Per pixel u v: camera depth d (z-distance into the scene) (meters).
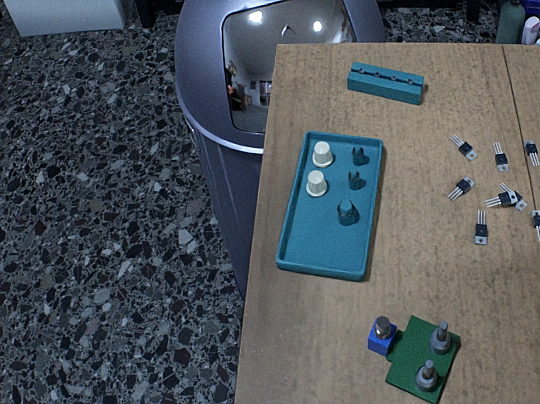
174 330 1.315
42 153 1.653
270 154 0.558
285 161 0.552
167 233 1.466
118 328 1.324
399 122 0.570
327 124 0.574
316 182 0.512
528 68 0.601
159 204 1.519
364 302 0.466
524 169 0.528
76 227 1.494
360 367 0.435
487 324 0.447
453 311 0.455
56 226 1.500
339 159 0.545
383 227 0.504
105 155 1.629
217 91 0.822
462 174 0.530
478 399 0.414
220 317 1.327
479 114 0.569
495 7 1.881
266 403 0.424
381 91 0.584
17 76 1.863
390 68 0.612
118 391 1.236
